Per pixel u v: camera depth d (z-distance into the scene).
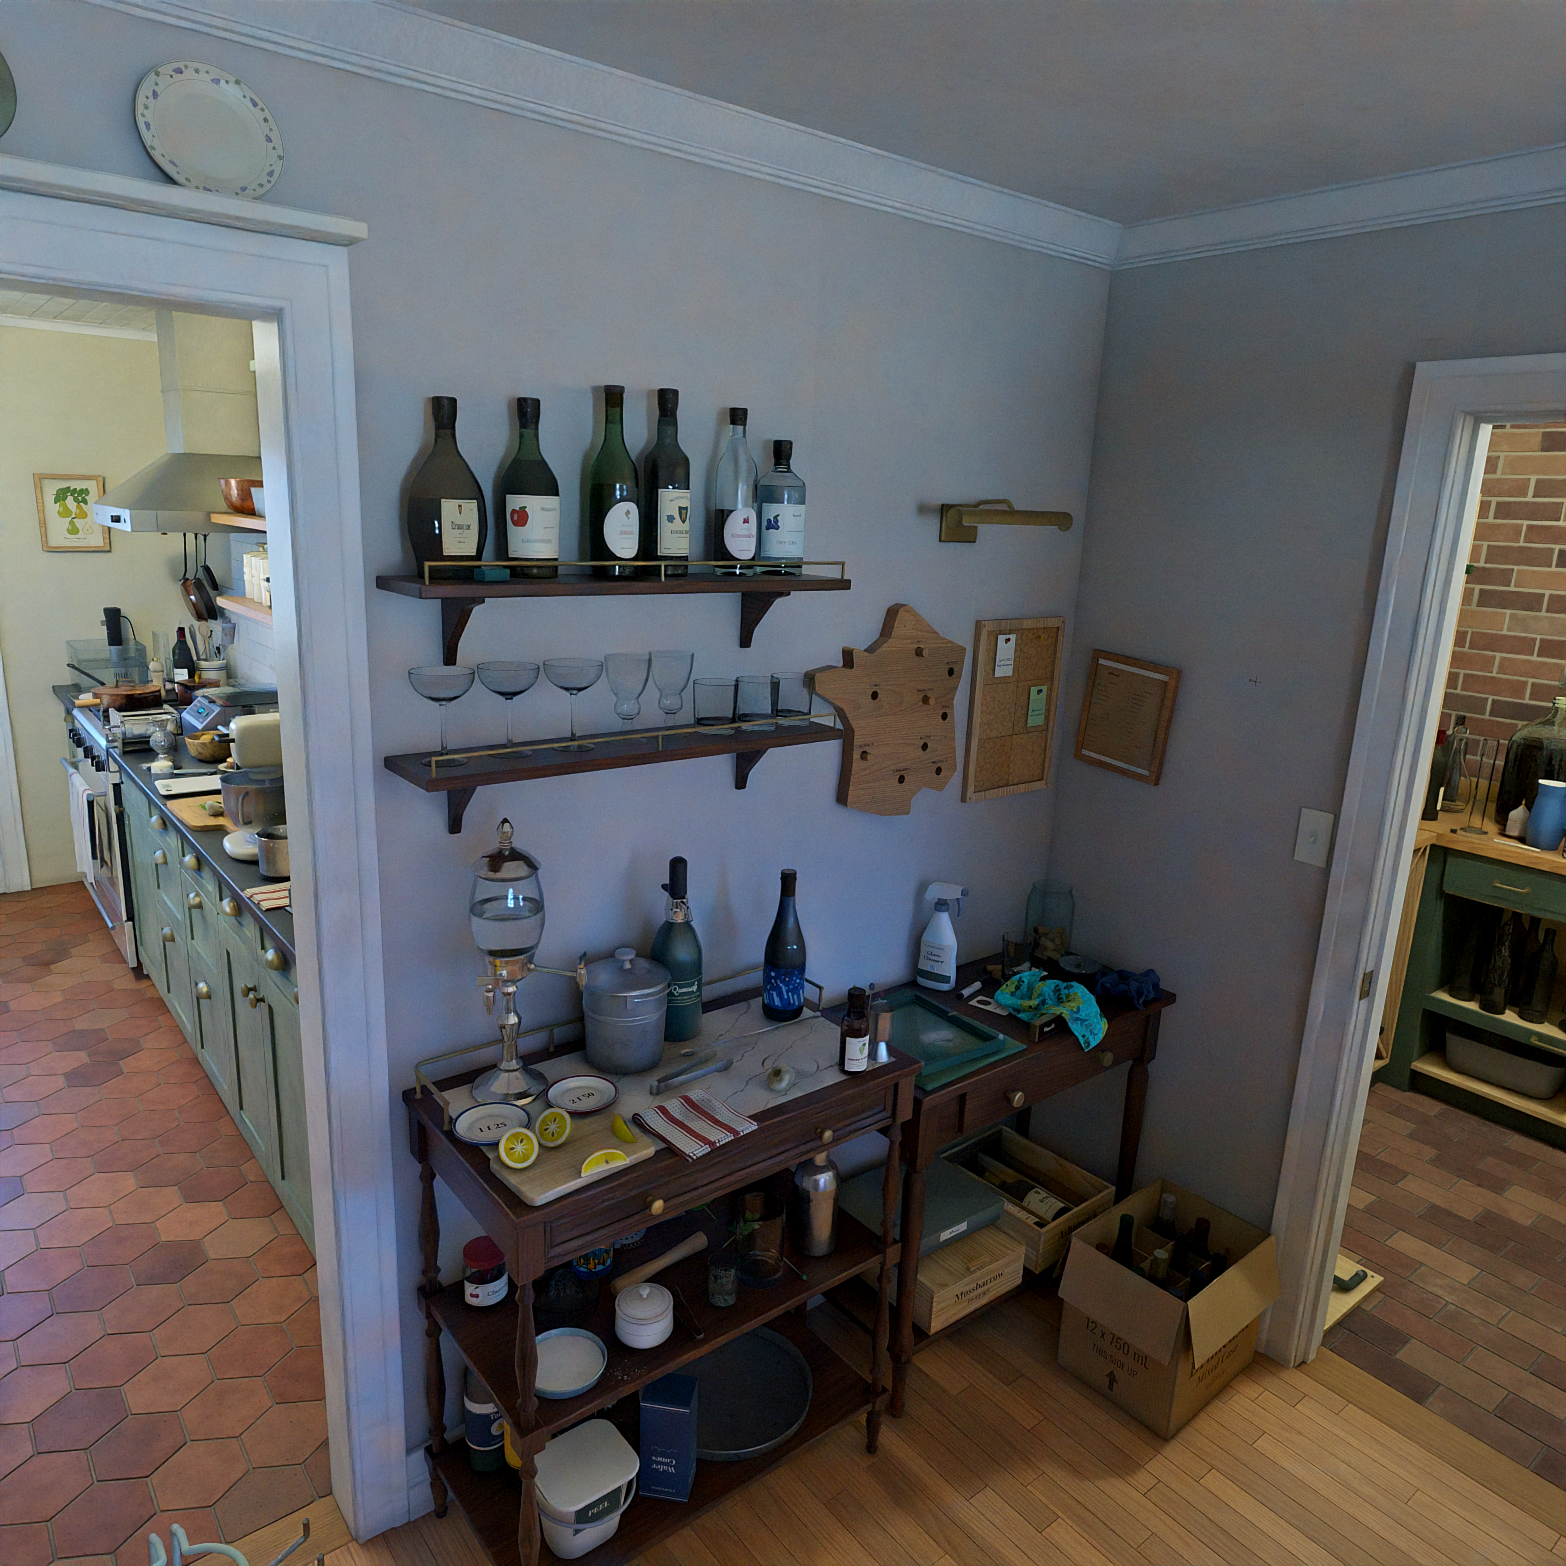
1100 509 2.636
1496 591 3.887
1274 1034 2.453
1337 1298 2.714
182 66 1.381
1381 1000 2.333
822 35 1.511
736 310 1.956
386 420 1.631
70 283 1.367
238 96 1.424
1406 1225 3.040
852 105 1.772
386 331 1.605
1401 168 1.971
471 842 1.859
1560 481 3.703
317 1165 1.893
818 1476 2.180
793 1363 2.276
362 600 1.644
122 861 4.058
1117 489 2.594
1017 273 2.360
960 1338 2.558
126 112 1.365
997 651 2.552
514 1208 1.568
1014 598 2.577
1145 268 2.473
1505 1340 2.623
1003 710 2.619
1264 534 2.336
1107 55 1.538
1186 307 2.409
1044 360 2.468
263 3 1.397
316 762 1.658
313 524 1.586
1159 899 2.639
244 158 1.432
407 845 1.791
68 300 4.125
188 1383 2.341
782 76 1.663
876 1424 2.212
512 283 1.702
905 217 2.143
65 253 1.346
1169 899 2.618
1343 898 2.283
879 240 2.116
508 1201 1.583
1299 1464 2.254
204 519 3.978
